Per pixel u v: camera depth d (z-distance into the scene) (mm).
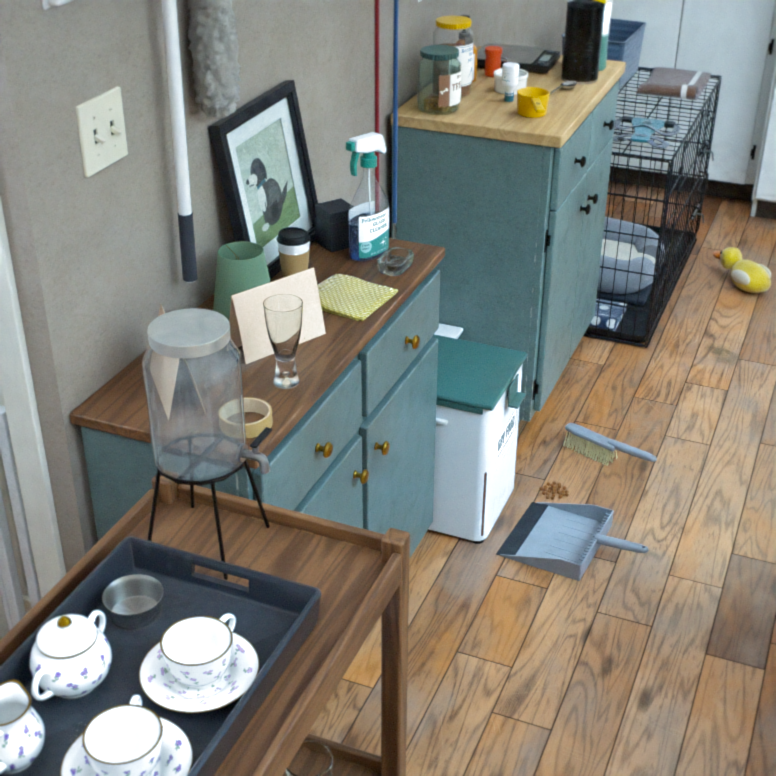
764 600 2765
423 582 2817
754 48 4484
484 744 2391
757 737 2408
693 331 3899
